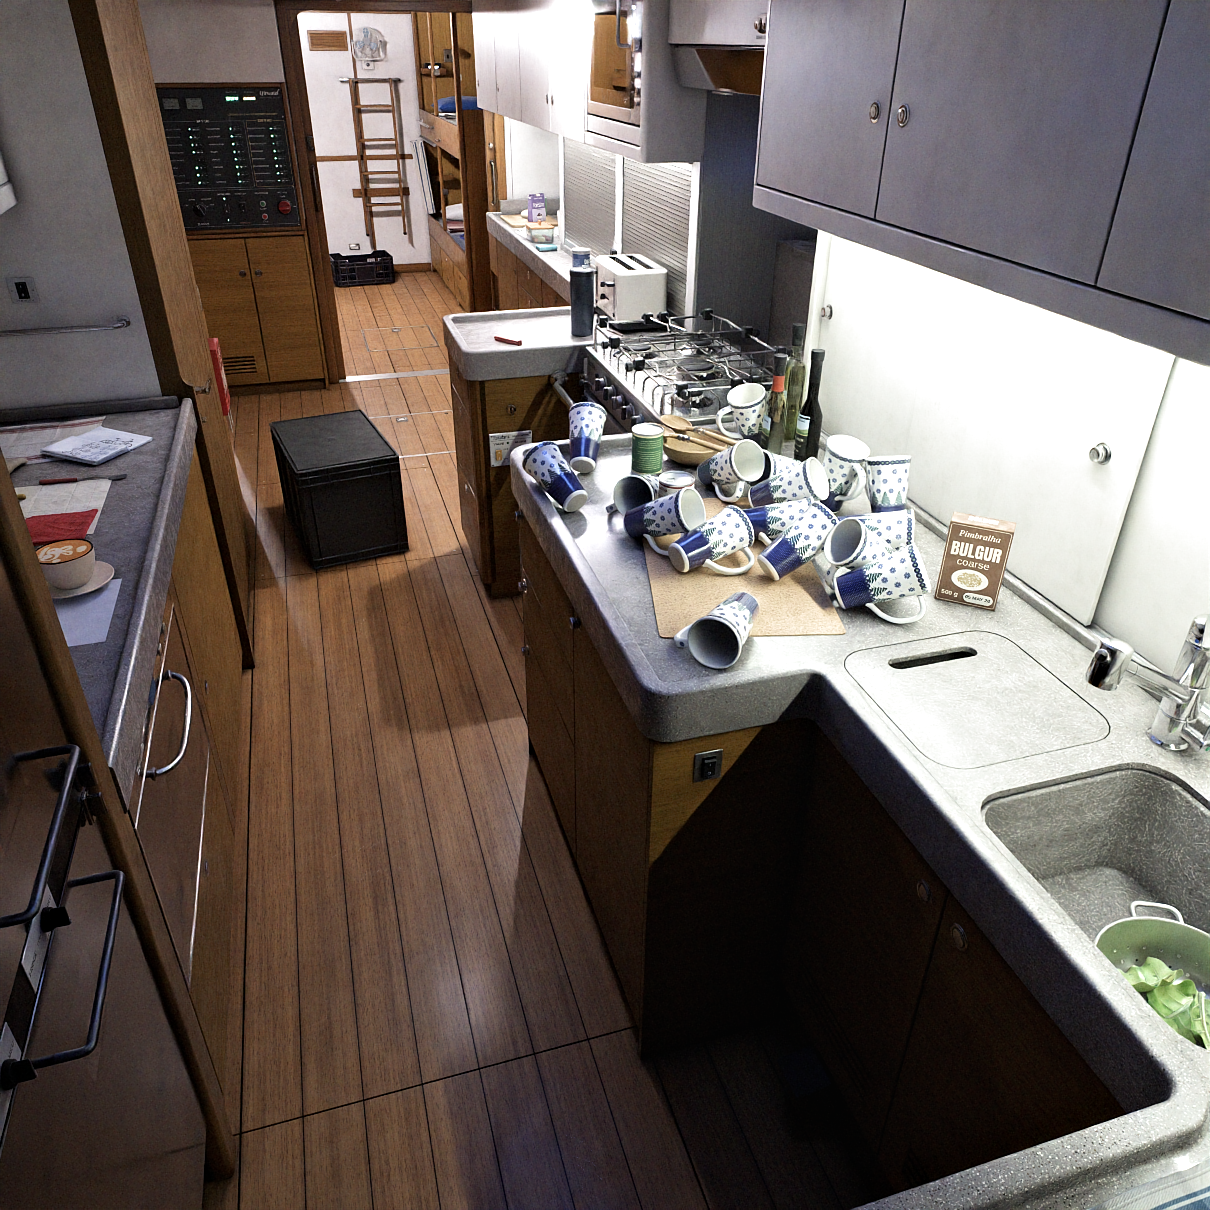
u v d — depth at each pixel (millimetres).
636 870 1782
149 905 1447
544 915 2311
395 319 7161
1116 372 1540
